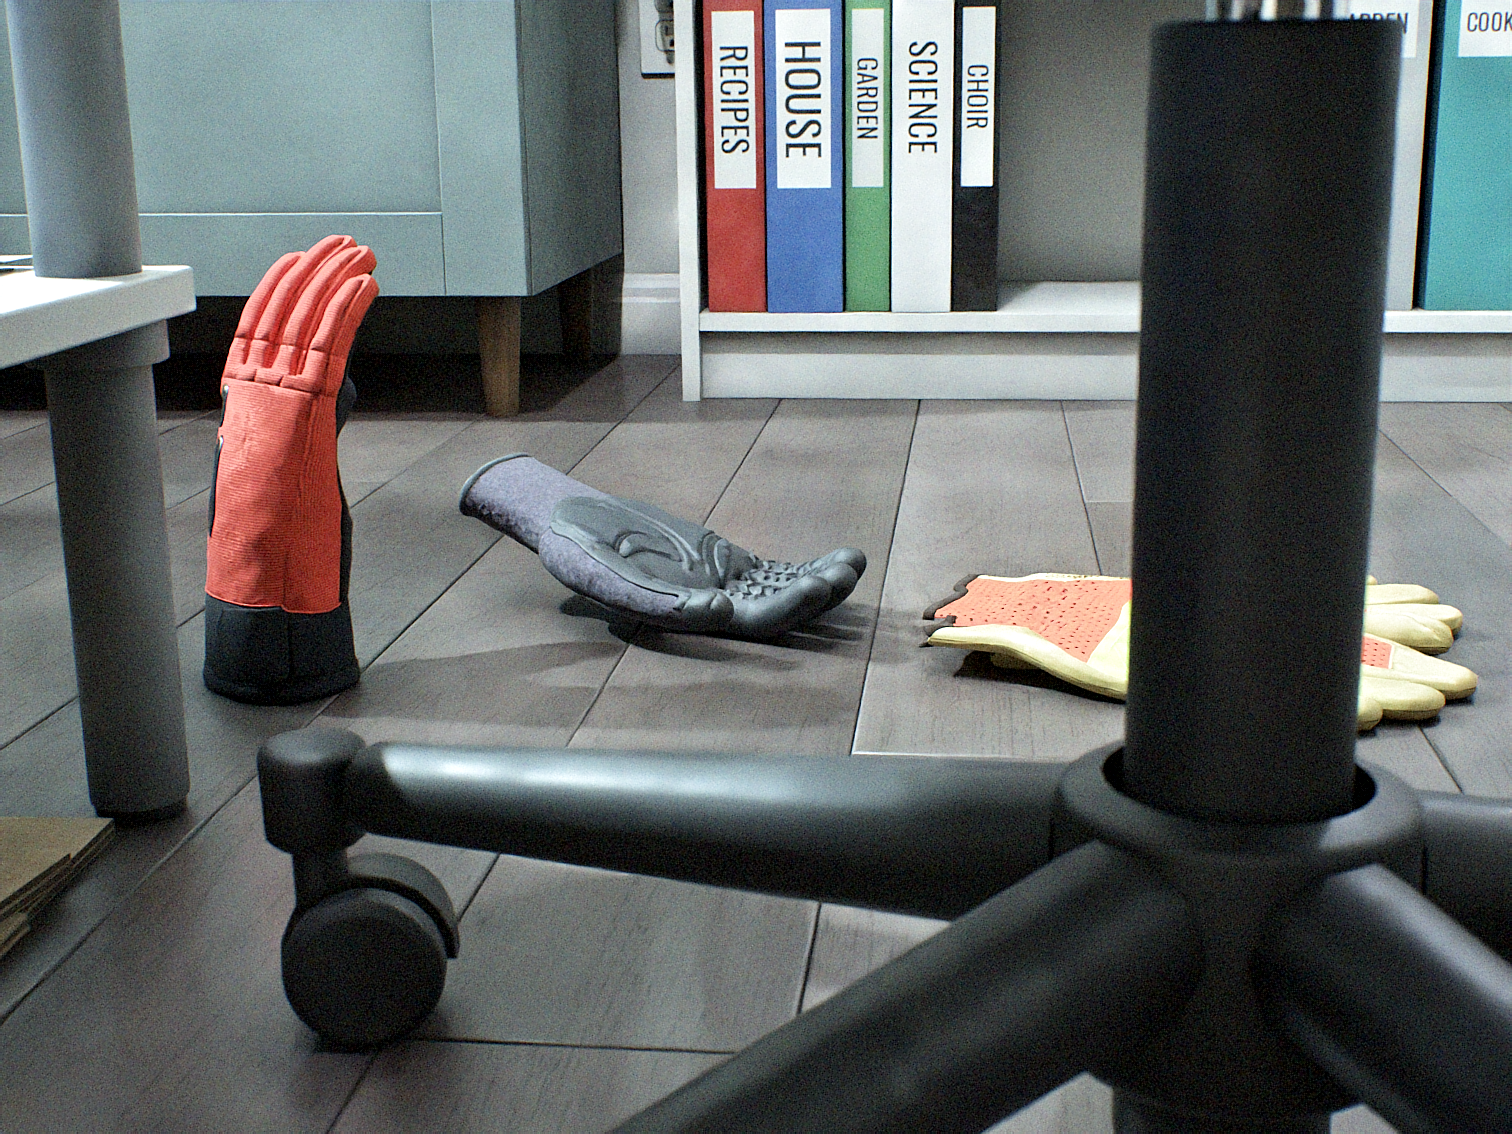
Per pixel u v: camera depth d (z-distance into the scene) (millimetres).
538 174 1656
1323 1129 434
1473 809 431
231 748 868
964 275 1736
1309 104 369
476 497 1073
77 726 901
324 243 951
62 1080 581
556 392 1833
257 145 1628
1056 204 1979
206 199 1644
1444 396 1716
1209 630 399
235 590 928
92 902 707
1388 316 1688
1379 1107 367
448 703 928
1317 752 404
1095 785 427
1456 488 1368
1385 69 374
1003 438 1574
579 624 1057
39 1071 586
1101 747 454
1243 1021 400
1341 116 371
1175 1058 406
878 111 1709
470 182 1607
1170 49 382
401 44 1593
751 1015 615
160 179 1644
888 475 1436
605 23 1938
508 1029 608
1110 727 879
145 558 758
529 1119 556
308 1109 563
